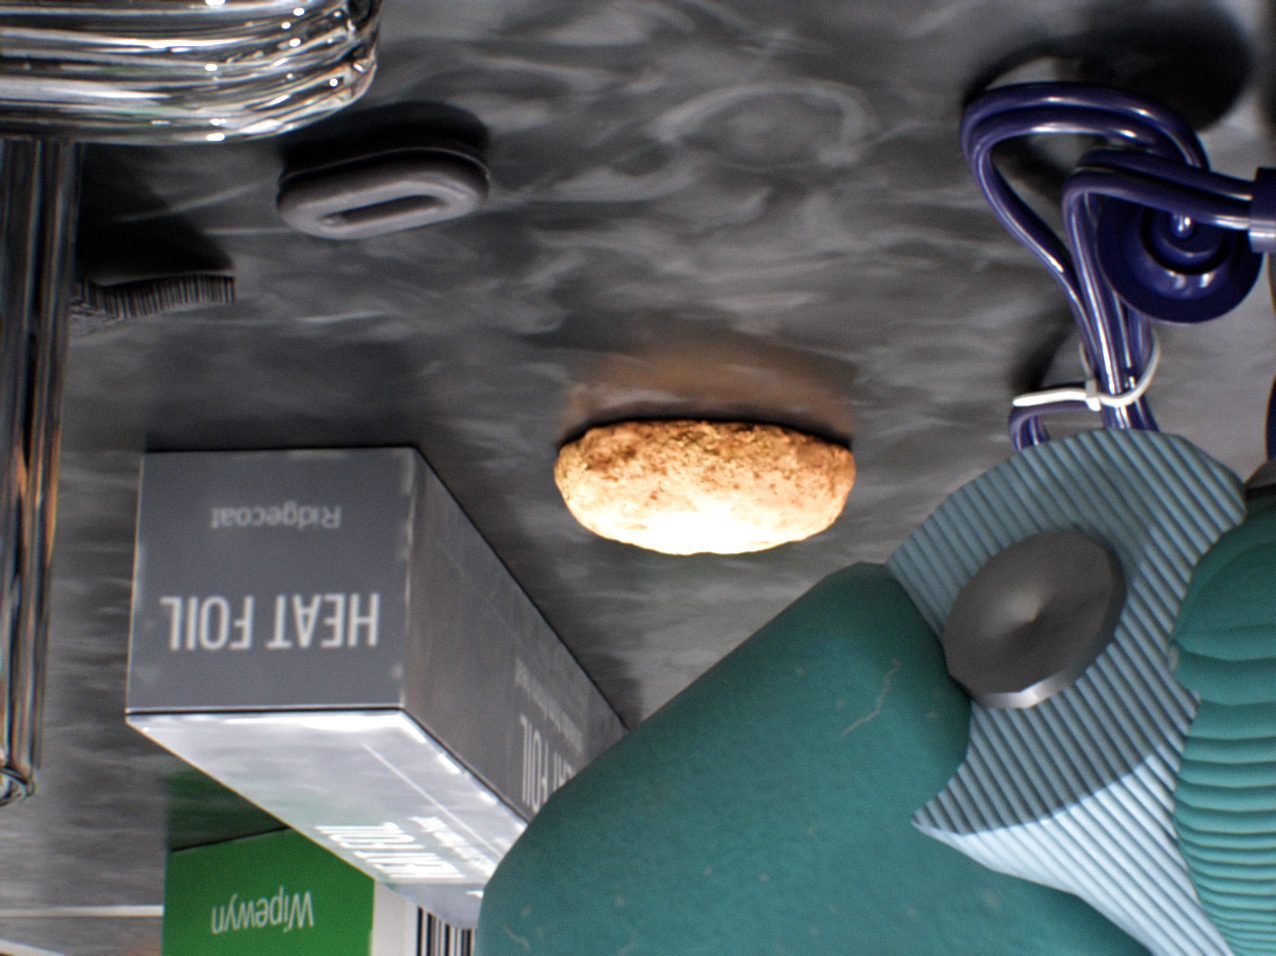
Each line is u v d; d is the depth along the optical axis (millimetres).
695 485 534
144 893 1227
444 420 537
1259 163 407
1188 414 525
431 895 777
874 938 82
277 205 412
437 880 748
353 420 538
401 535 549
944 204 425
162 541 555
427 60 378
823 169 413
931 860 82
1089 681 81
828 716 85
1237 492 82
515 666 654
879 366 501
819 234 439
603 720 784
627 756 89
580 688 746
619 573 651
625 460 534
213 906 1064
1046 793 80
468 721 598
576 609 687
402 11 363
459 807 633
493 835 671
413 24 367
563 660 720
